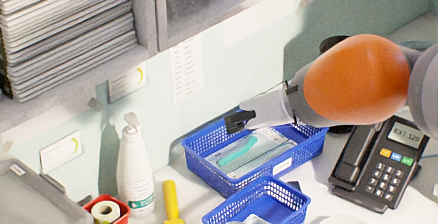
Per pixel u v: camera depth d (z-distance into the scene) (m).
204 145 2.211
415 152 2.090
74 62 1.378
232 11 1.534
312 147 2.189
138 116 2.073
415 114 1.363
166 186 2.113
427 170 2.183
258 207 2.093
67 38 1.363
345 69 1.456
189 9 1.528
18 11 1.279
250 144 2.230
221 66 2.190
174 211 2.052
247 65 2.252
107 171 2.081
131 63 1.430
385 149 2.113
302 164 2.198
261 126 1.664
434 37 2.599
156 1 1.413
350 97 1.457
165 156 2.191
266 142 2.259
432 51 1.362
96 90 1.955
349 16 2.448
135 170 2.003
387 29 2.594
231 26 2.152
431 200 2.107
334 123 1.549
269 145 2.250
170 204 2.068
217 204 2.106
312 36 2.377
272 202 2.105
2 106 1.339
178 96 2.132
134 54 1.433
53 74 1.364
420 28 2.634
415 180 2.158
